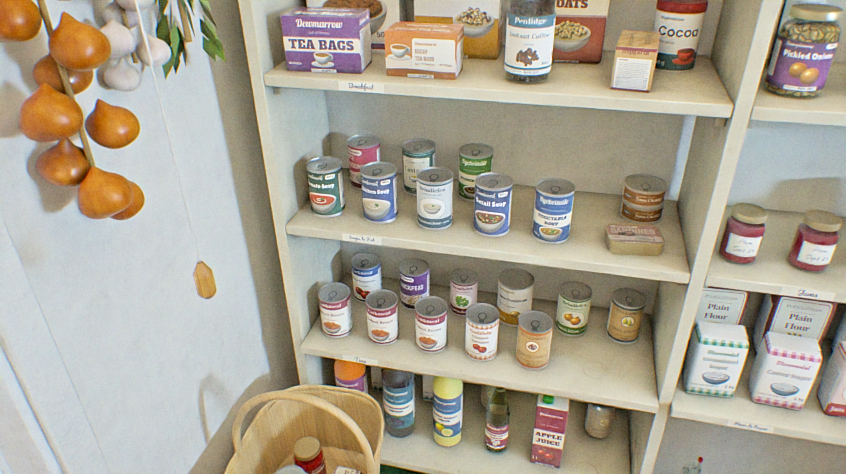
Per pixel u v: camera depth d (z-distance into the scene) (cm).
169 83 107.2
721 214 105.1
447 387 150.7
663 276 113.9
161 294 111.9
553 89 103.6
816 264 110.7
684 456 175.3
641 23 120.6
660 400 128.9
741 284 111.0
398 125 144.6
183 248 116.8
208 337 129.1
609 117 131.5
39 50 80.7
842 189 127.2
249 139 136.0
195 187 118.3
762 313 137.8
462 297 150.2
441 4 116.4
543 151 139.0
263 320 152.9
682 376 134.7
